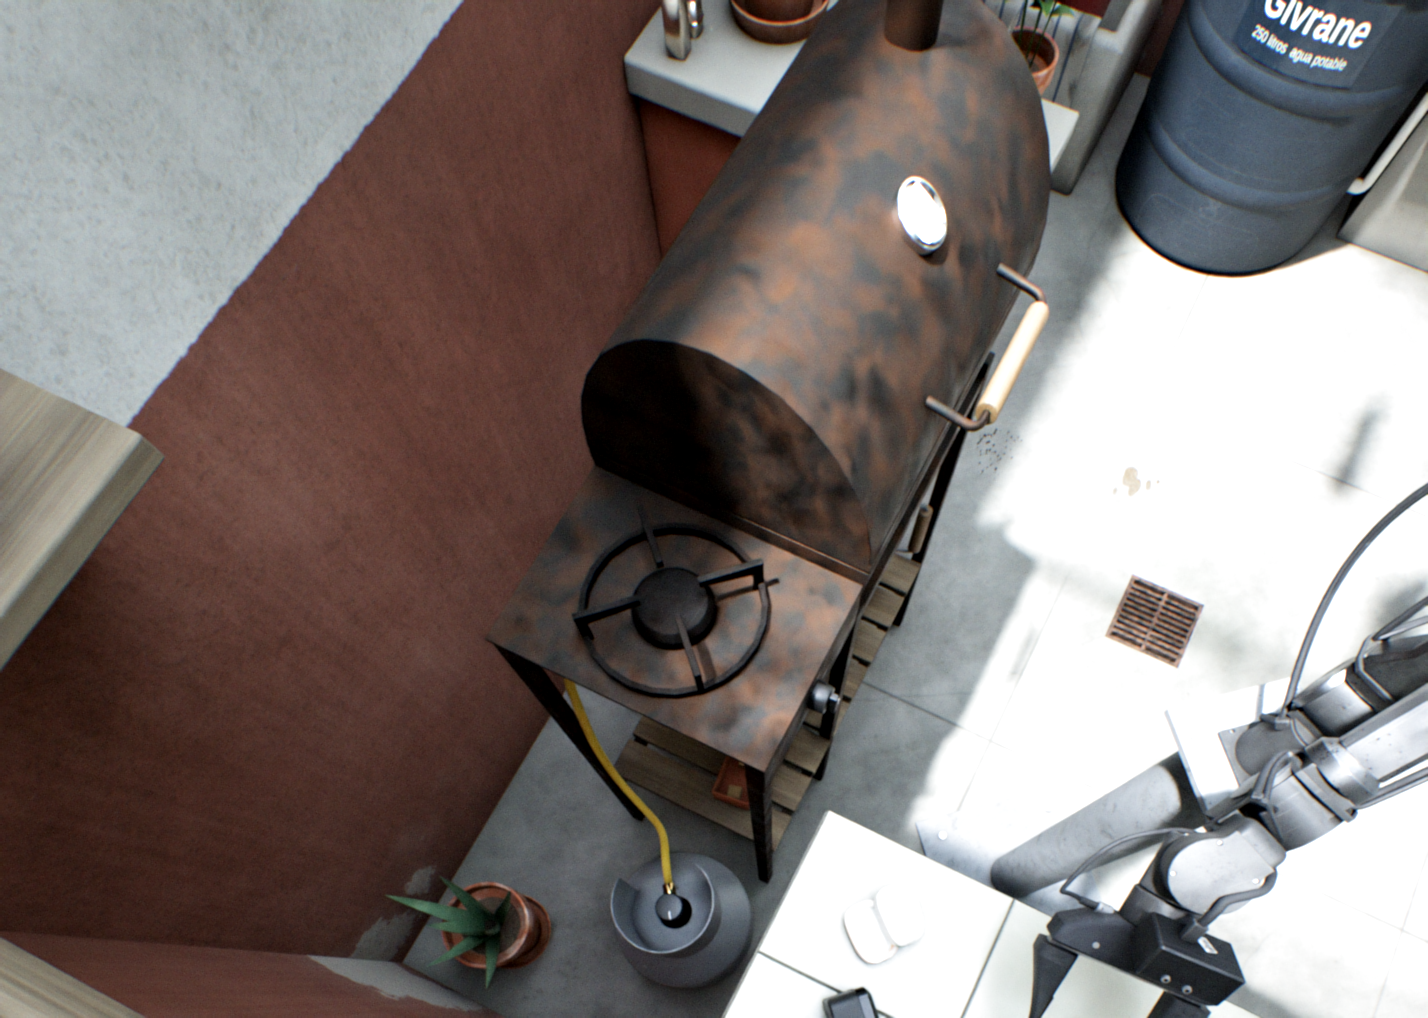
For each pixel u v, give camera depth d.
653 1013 1.444
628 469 0.777
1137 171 1.750
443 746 1.249
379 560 0.929
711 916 0.981
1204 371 1.753
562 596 0.761
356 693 0.999
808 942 0.675
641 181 1.059
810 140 0.621
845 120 0.623
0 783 0.644
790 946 0.674
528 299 0.960
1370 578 1.645
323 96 0.632
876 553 0.737
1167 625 1.620
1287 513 1.677
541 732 1.560
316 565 0.845
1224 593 1.635
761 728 0.734
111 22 0.494
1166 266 1.815
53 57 0.477
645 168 1.054
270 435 0.725
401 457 0.887
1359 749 0.457
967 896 0.684
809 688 0.746
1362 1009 1.454
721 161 0.995
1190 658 1.603
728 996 1.451
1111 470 1.697
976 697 1.582
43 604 0.405
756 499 0.721
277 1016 0.841
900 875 0.688
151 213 0.560
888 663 1.597
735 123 0.925
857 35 0.652
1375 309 1.792
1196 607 1.634
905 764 1.551
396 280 0.774
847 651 0.957
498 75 0.775
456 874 1.498
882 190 0.619
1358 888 1.503
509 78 0.788
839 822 0.698
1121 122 1.906
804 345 0.591
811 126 0.625
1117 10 1.823
